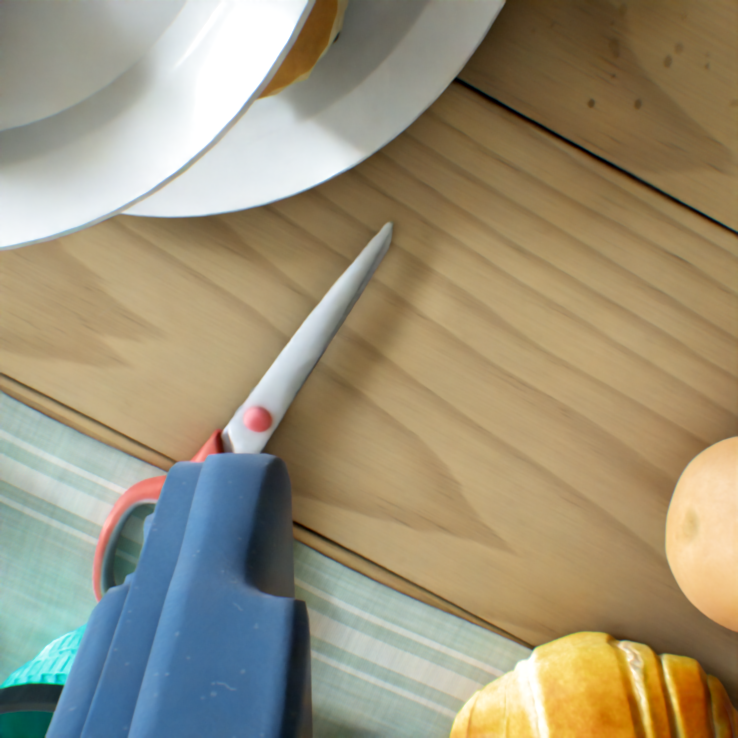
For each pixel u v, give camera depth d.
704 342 0.396
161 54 0.222
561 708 0.418
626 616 0.448
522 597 0.451
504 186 0.383
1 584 0.484
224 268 0.410
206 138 0.218
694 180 0.374
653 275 0.389
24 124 0.234
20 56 0.229
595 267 0.390
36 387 0.442
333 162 0.371
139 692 0.074
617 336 0.400
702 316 0.392
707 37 0.355
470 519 0.440
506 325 0.404
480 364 0.412
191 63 0.217
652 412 0.410
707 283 0.387
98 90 0.229
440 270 0.399
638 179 0.380
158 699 0.072
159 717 0.071
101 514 0.461
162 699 0.072
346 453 0.435
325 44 0.328
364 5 0.360
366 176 0.388
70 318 0.427
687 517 0.384
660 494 0.424
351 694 0.483
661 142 0.370
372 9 0.360
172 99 0.220
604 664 0.420
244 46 0.212
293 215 0.398
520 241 0.390
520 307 0.400
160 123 0.221
